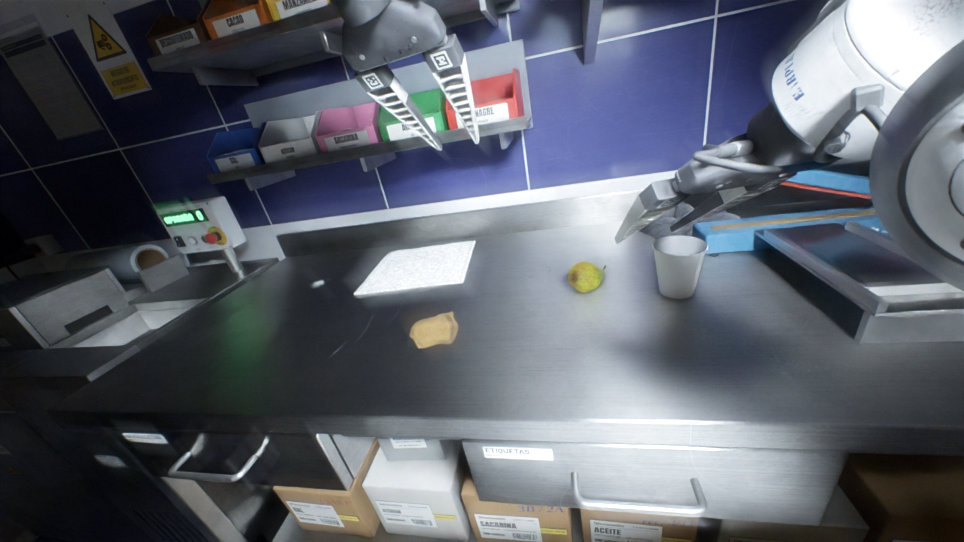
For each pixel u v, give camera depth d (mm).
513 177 981
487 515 802
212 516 813
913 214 119
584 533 805
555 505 482
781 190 825
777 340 455
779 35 746
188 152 1120
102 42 1001
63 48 1031
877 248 516
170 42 750
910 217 120
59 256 1447
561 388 447
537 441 433
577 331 545
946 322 397
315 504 920
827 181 595
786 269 594
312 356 613
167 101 1052
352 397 502
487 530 831
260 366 614
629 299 597
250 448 550
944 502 617
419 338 604
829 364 408
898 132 123
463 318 637
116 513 1002
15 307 808
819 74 199
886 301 395
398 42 342
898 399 355
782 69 225
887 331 413
